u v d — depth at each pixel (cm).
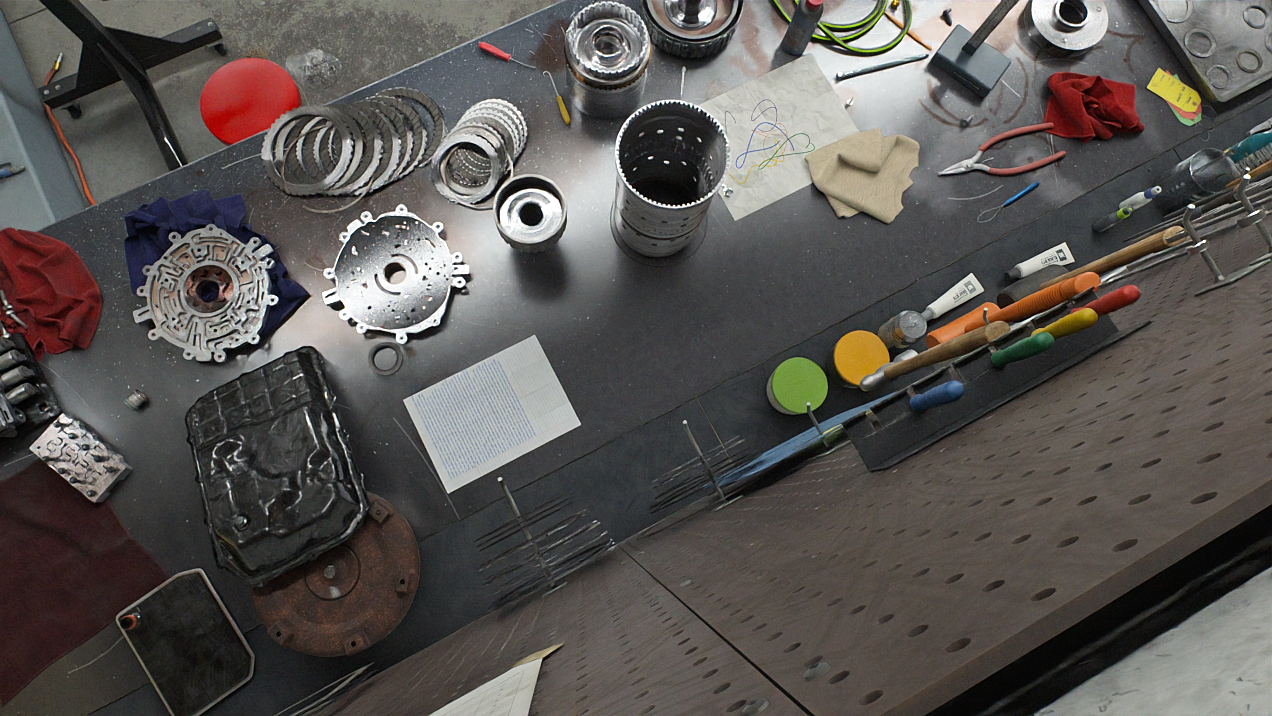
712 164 158.5
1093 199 186.4
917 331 165.9
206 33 262.5
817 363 175.7
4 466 163.1
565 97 184.8
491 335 173.1
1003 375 62.0
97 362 168.0
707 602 43.4
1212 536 20.0
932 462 49.8
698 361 174.2
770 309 177.2
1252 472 21.5
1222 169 179.5
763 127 185.6
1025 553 24.6
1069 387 50.5
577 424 170.3
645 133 157.6
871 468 59.9
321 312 172.3
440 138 180.8
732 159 183.7
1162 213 186.6
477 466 167.6
